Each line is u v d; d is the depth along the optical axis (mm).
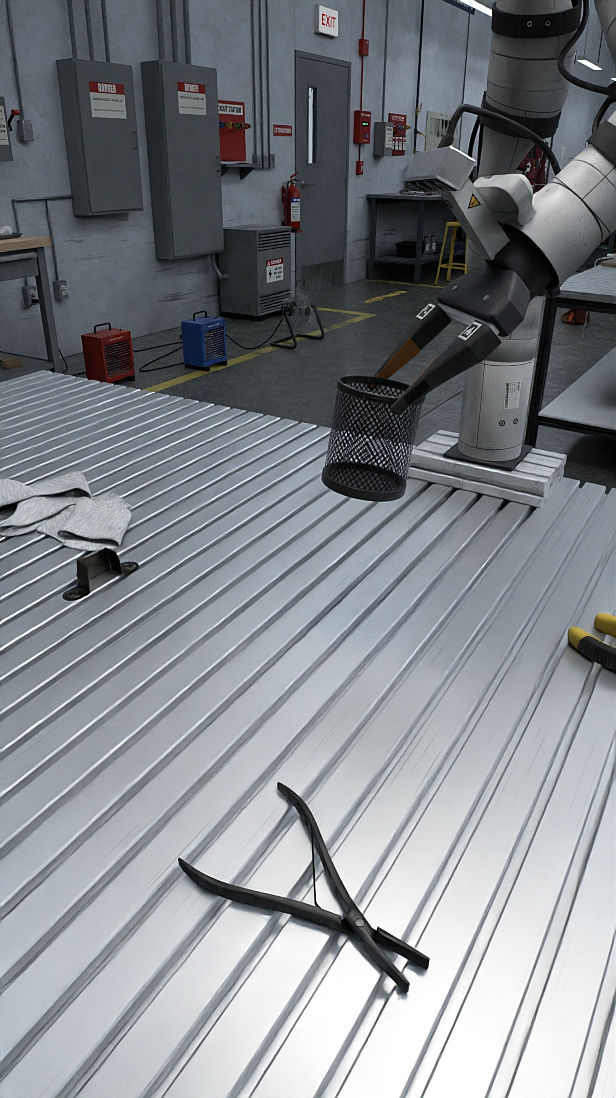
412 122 8150
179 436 1227
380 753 579
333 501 1001
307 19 6081
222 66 5391
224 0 5212
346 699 637
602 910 454
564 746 603
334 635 722
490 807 530
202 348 4482
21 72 4044
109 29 4457
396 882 474
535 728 605
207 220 5468
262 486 1044
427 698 639
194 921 447
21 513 924
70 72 4185
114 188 4666
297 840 504
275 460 1133
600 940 436
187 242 5350
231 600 777
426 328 678
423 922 461
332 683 656
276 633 724
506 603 776
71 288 4786
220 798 537
